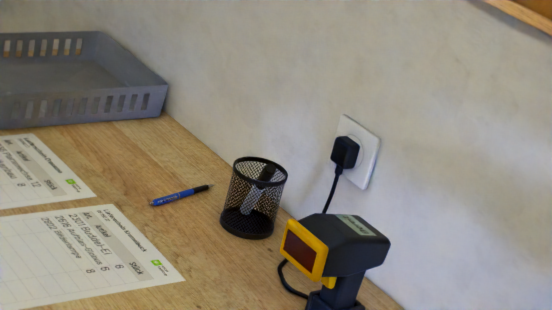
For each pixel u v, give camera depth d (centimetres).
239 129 182.0
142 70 197.5
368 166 157.2
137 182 170.4
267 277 154.0
